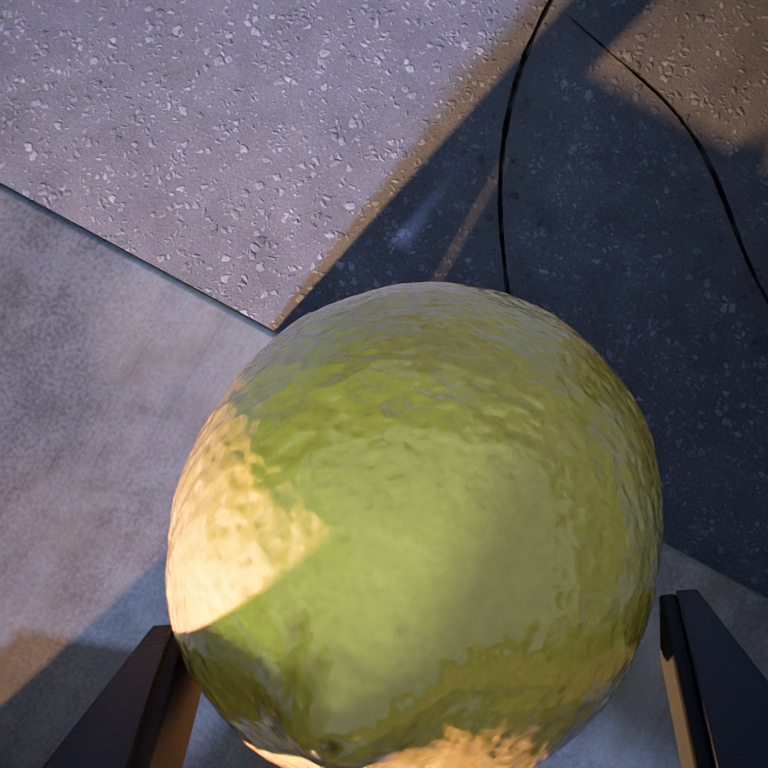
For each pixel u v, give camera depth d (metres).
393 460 0.133
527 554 0.132
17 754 0.437
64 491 0.448
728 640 0.145
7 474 0.448
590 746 0.441
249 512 0.135
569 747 0.441
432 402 0.138
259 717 0.136
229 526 0.137
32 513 0.446
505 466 0.135
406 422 0.136
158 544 0.446
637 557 0.143
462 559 0.130
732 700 0.136
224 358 0.454
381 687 0.126
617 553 0.139
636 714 0.442
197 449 0.152
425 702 0.128
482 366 0.144
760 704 0.134
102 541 0.446
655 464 0.162
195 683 0.162
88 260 0.457
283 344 0.157
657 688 0.443
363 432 0.135
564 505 0.136
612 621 0.139
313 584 0.130
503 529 0.131
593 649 0.137
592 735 0.441
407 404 0.138
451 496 0.131
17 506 0.447
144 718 0.146
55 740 0.438
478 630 0.129
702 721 0.135
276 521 0.133
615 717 0.442
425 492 0.131
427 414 0.137
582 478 0.139
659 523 0.157
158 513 0.447
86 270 0.457
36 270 0.456
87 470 0.448
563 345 0.156
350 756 0.125
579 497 0.137
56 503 0.447
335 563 0.130
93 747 0.141
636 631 0.146
